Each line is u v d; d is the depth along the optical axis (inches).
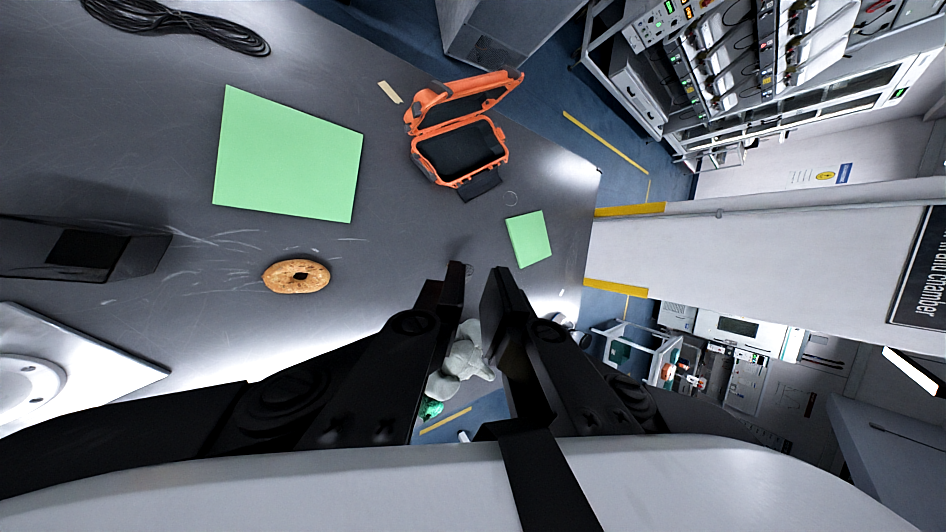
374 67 15.86
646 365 196.74
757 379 156.48
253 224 13.48
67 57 9.37
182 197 11.74
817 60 70.17
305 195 14.43
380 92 16.32
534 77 65.60
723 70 76.86
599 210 38.94
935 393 72.69
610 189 104.68
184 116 11.36
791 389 146.13
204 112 11.72
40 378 9.78
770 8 54.37
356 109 15.62
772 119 99.94
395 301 19.53
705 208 27.67
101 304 10.80
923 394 113.15
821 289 20.92
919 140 114.68
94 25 9.60
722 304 26.34
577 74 77.03
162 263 11.69
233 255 13.19
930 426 109.59
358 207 16.67
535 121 68.70
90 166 10.06
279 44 12.93
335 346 17.25
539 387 2.06
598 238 39.17
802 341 122.45
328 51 14.25
